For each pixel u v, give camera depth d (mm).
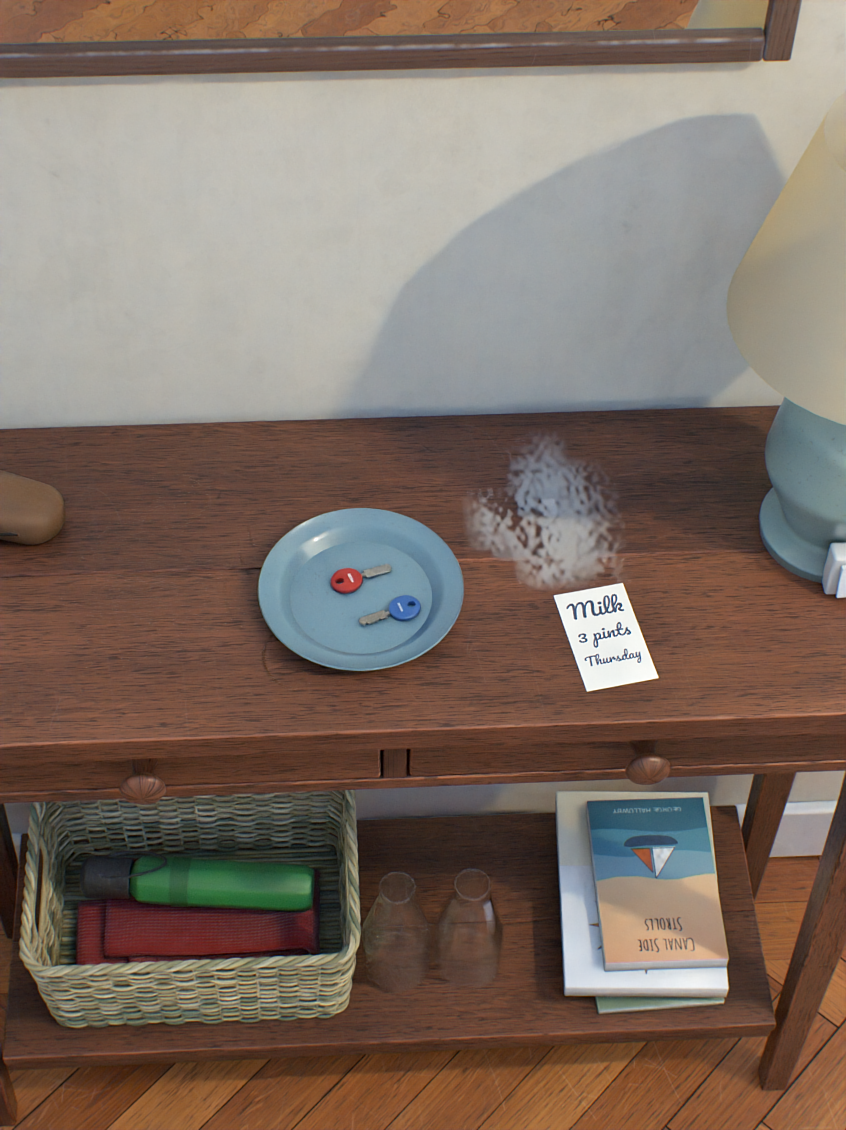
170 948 2097
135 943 2101
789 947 2350
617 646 1622
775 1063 2177
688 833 2159
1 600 1643
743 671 1609
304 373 1755
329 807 2158
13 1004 2093
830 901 1892
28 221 1603
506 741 1588
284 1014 2075
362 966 2126
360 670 1582
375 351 1738
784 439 1588
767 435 1772
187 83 1506
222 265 1651
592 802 2182
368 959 2132
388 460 1747
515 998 2106
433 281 1678
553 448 1759
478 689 1594
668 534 1698
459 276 1675
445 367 1758
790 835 2384
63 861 2171
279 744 1574
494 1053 2260
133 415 1784
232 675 1599
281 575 1646
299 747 1579
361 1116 2211
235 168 1572
